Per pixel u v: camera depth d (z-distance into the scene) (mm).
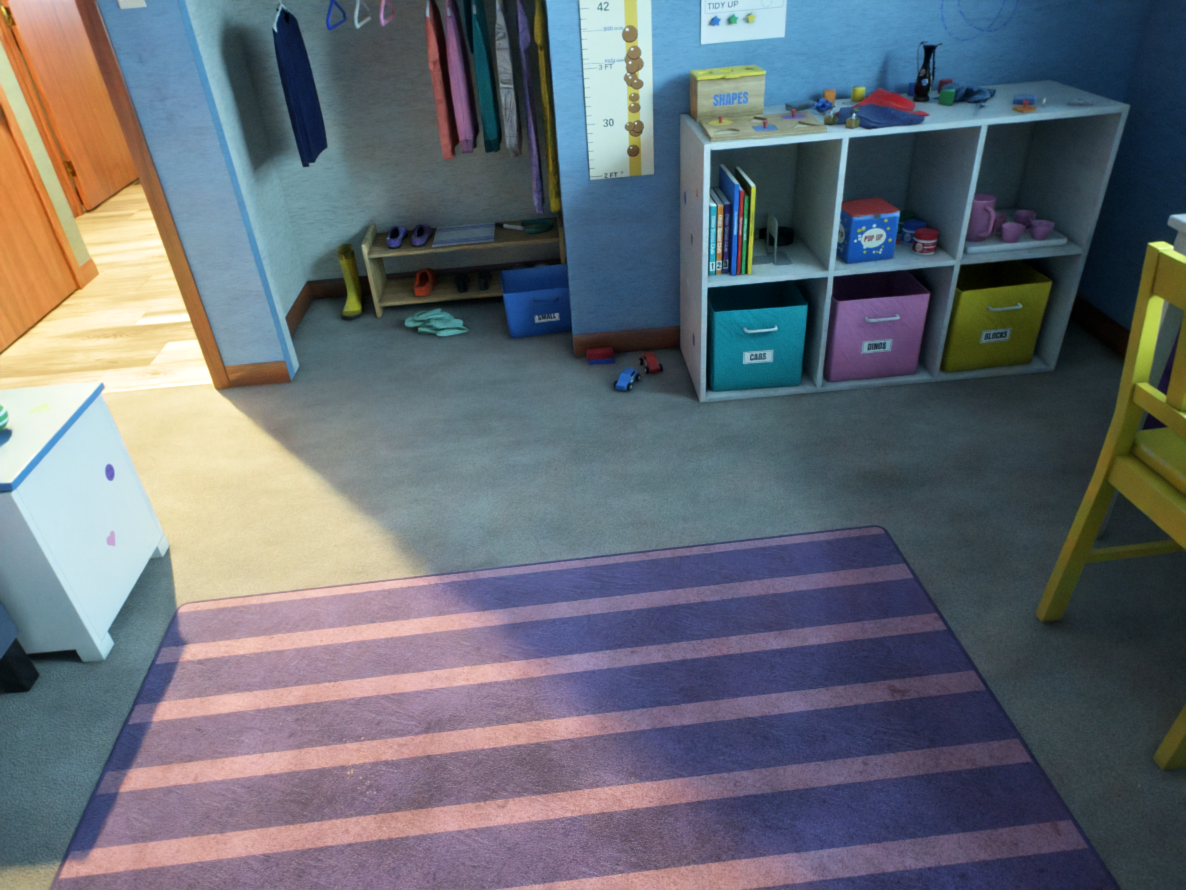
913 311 2440
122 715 1682
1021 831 1335
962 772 1430
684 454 2317
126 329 3392
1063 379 2501
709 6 2298
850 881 1288
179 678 1751
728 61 2382
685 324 2705
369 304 3417
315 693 1688
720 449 2325
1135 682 1562
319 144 2920
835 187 2218
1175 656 1606
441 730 1587
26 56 4502
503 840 1389
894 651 1665
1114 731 1478
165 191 2509
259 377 2861
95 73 5151
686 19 2317
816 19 2333
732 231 2293
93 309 3610
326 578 1989
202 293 2693
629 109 2436
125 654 1826
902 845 1330
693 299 2502
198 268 2646
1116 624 1684
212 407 2764
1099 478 1513
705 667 1667
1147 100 2398
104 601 1835
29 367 3149
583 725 1571
